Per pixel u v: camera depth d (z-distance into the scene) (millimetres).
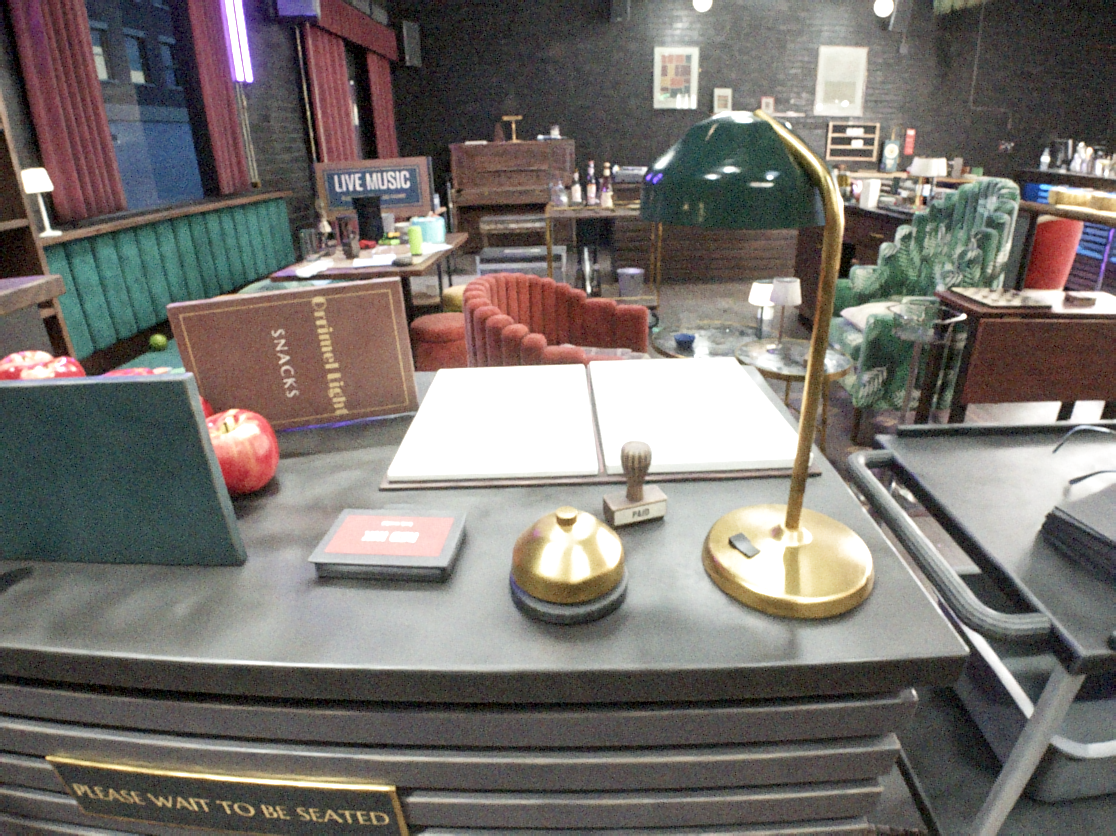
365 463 617
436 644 386
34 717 441
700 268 5701
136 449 419
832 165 7437
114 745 432
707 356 2393
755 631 389
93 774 444
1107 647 448
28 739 437
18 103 2095
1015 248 2770
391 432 684
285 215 4233
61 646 377
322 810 448
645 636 389
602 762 421
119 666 376
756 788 446
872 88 7044
